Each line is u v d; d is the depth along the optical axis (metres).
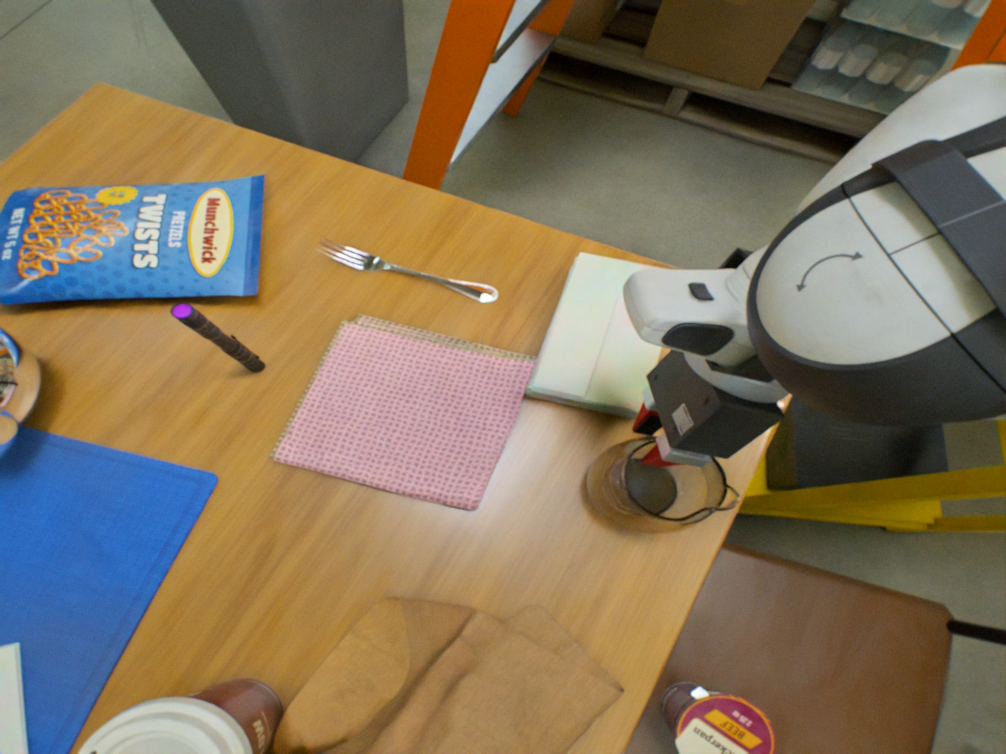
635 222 1.432
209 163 0.582
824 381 0.172
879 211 0.155
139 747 0.304
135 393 0.494
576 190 1.466
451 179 1.475
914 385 0.153
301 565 0.445
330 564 0.446
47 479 0.464
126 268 0.495
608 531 0.456
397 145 1.513
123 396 0.493
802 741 0.650
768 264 0.185
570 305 0.491
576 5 1.387
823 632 0.690
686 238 1.417
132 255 0.497
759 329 0.186
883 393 0.161
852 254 0.157
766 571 0.714
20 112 1.546
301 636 0.428
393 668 0.420
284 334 0.515
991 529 0.915
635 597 0.439
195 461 0.474
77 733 0.401
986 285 0.132
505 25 0.784
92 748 0.299
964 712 1.055
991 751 1.033
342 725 0.406
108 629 0.425
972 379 0.145
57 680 0.413
